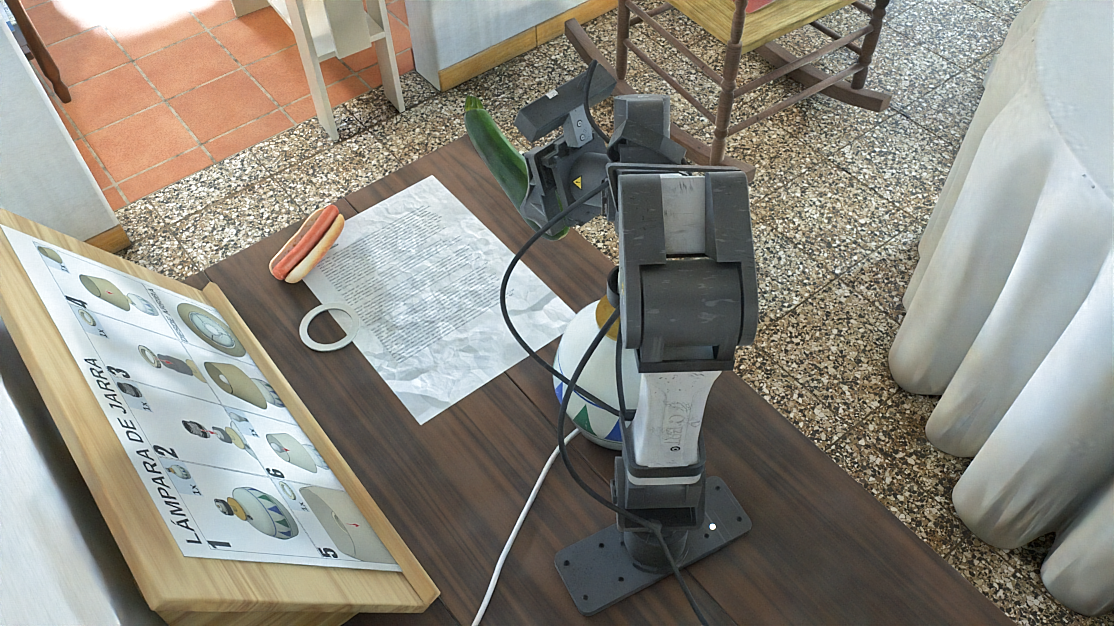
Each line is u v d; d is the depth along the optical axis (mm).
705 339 630
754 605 894
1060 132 1424
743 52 2133
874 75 2731
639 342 631
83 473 668
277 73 2812
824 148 2536
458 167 1296
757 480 978
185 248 2361
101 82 2806
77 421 699
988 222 1608
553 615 892
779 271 2261
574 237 1206
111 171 2552
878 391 2035
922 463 1920
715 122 2293
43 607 449
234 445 858
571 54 2833
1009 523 1724
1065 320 1533
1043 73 1514
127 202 2475
